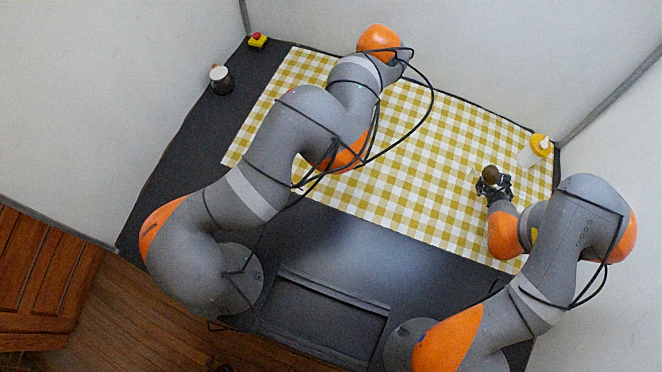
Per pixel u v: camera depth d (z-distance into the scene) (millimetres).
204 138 1243
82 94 706
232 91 1332
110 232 1029
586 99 980
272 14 1306
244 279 884
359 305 985
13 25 415
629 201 711
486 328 518
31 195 627
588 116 1032
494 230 847
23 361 1494
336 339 981
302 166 1202
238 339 1715
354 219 1132
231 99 1315
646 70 700
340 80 721
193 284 591
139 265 1046
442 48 1141
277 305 1018
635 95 752
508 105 1243
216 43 1263
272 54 1415
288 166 639
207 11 1096
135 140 1019
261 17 1351
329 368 1668
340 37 1308
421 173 1201
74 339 1613
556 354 801
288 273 1026
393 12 1085
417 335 818
